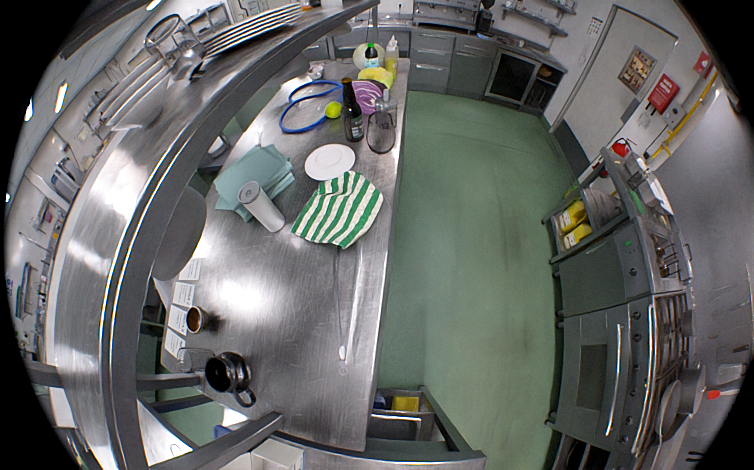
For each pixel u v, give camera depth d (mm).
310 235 530
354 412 368
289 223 552
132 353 71
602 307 768
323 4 395
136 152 118
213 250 520
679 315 379
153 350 922
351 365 413
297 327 444
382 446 444
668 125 430
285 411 356
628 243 633
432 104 2227
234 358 358
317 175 606
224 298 464
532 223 1568
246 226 551
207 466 105
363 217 516
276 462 240
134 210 84
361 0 536
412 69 2049
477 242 1502
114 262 67
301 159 649
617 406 416
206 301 458
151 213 102
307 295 475
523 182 1747
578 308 970
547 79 1751
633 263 592
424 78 2145
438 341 1235
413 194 1670
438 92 2354
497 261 1441
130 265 83
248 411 348
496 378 1113
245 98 183
